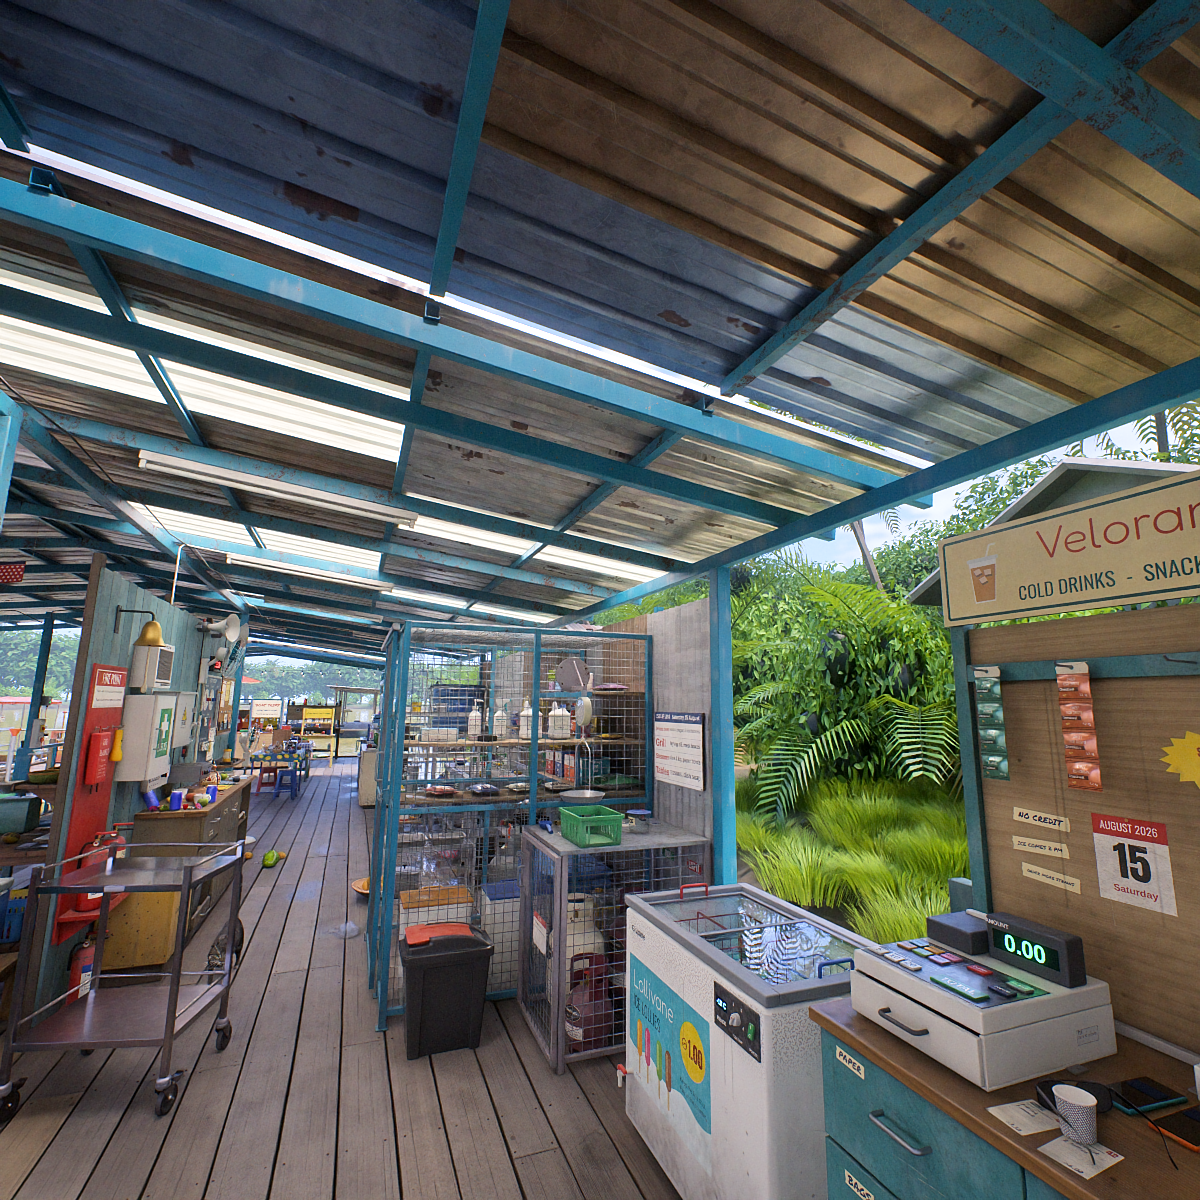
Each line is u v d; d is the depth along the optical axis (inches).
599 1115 96.88
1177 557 53.30
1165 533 54.23
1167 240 51.13
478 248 61.45
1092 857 58.85
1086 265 54.54
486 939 121.62
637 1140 91.43
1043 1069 48.93
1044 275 56.17
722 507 105.49
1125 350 65.07
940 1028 49.98
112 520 179.21
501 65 44.00
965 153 47.14
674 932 84.54
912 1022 52.42
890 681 319.52
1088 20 37.24
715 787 122.14
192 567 206.42
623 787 151.06
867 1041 53.56
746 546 119.33
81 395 105.45
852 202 52.48
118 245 59.34
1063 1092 43.46
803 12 38.63
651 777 149.94
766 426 87.61
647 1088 88.34
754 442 83.75
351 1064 109.63
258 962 151.99
